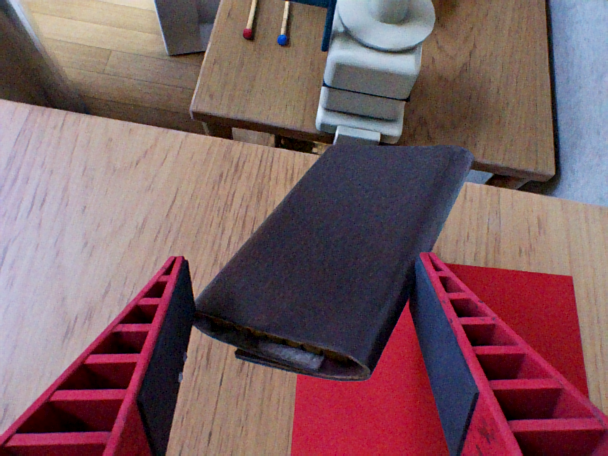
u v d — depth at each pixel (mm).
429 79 515
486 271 280
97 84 1185
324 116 458
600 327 274
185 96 1196
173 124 1163
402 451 239
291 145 956
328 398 245
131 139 290
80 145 286
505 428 86
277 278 148
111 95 1177
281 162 294
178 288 124
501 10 563
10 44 781
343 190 179
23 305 249
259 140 957
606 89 457
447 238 285
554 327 271
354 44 395
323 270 146
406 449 240
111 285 257
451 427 109
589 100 482
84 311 250
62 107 974
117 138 290
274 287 145
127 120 1155
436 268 133
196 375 244
